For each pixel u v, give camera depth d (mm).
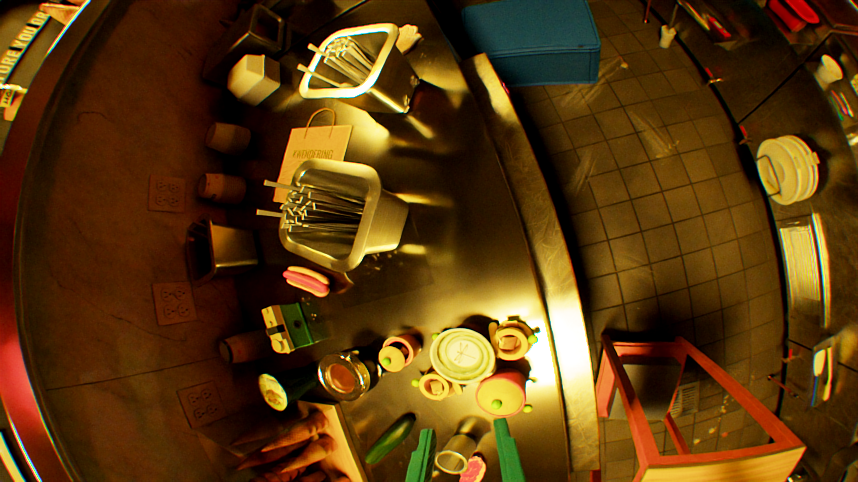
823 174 361
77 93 346
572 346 452
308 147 633
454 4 1456
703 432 853
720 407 835
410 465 180
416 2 527
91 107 395
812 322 474
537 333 426
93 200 420
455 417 477
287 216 357
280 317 573
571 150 1219
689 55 901
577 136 1203
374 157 555
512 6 997
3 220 126
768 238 790
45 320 267
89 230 406
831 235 373
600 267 1166
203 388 560
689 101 944
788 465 145
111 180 467
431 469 184
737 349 840
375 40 413
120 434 323
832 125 251
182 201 653
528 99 1295
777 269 760
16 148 135
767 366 737
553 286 471
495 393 369
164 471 362
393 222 469
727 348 867
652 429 988
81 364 315
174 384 500
